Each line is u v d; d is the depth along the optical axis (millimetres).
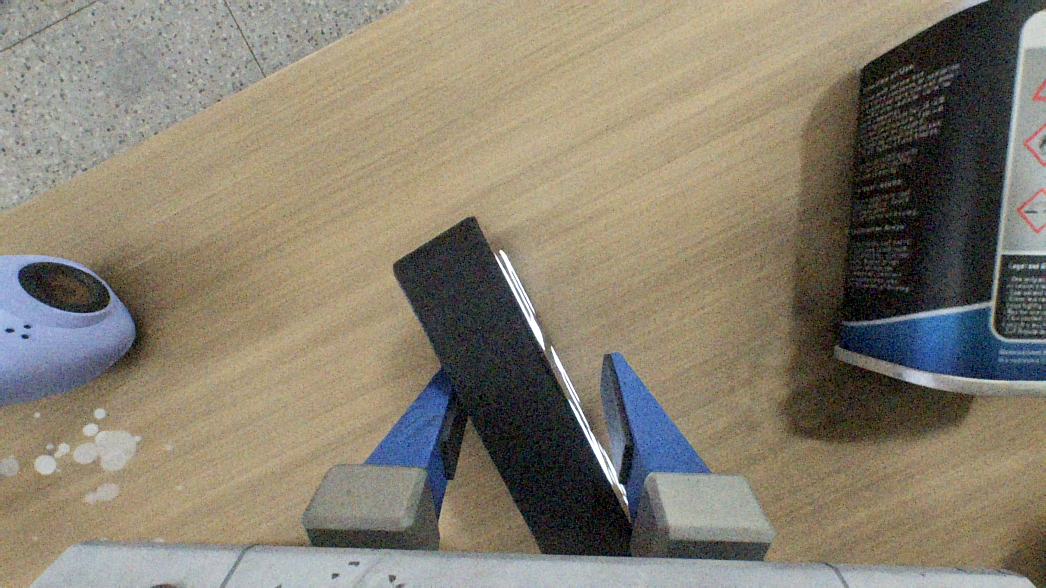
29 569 149
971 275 100
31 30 954
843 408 149
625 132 139
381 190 139
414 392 146
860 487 151
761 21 136
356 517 61
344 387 145
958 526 153
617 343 145
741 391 147
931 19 105
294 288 142
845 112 139
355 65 136
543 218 141
